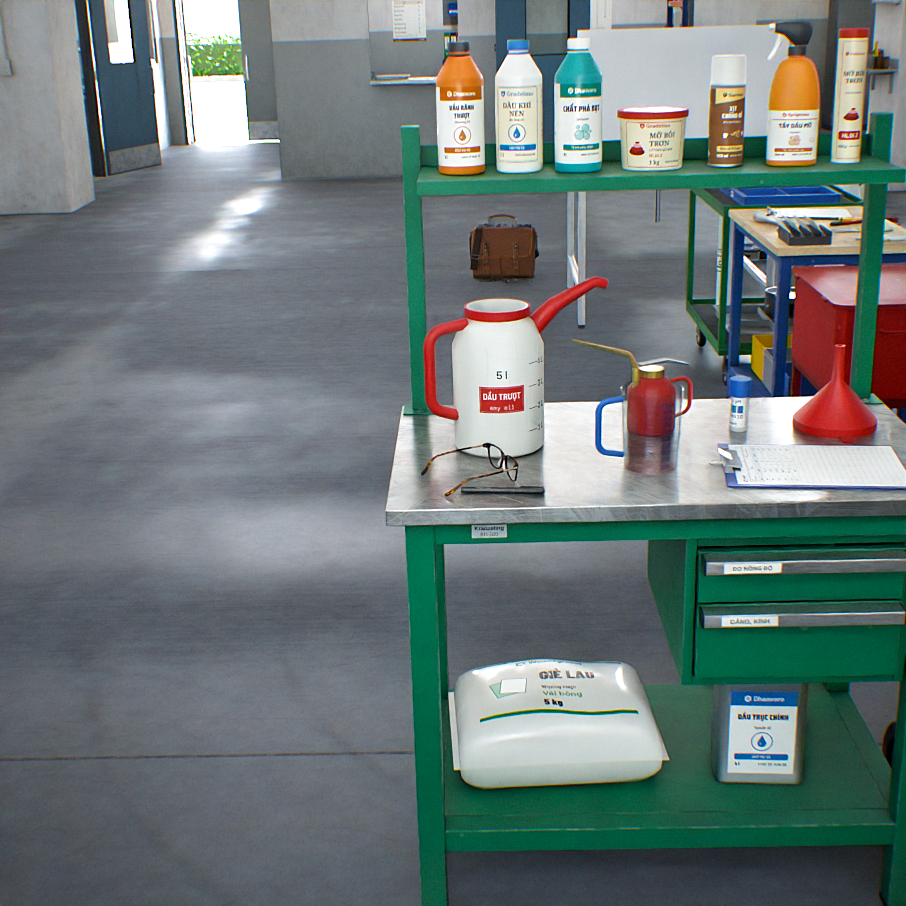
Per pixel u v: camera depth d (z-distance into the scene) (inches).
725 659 90.76
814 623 88.21
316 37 512.25
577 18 505.04
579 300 271.19
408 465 94.35
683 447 96.43
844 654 90.53
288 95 519.60
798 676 91.15
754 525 87.48
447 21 648.51
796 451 94.43
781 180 92.35
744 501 85.81
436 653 90.86
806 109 93.73
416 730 92.90
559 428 101.52
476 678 105.39
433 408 95.12
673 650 95.49
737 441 97.38
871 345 104.76
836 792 98.84
